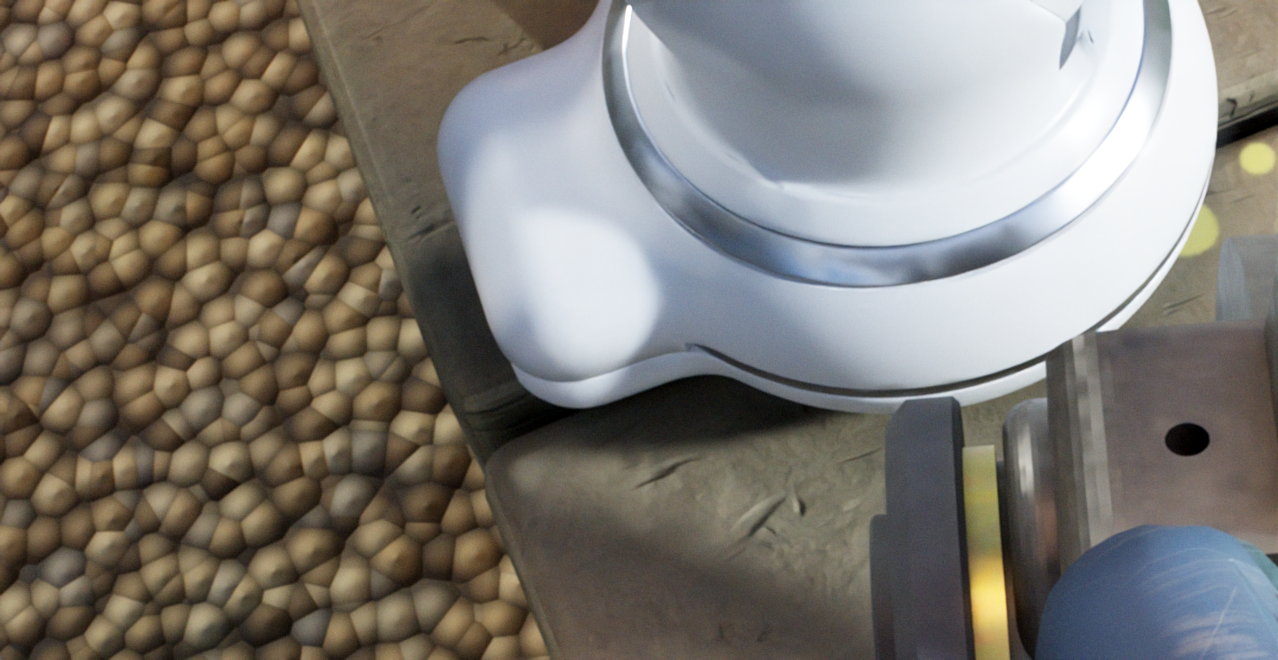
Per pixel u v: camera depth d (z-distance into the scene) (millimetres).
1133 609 139
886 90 349
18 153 1006
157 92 1013
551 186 398
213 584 928
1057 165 385
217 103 1010
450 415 950
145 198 994
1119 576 140
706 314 396
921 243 383
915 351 391
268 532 935
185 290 976
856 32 337
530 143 401
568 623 419
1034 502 312
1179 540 142
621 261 394
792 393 405
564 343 396
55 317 975
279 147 1000
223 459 947
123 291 978
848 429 430
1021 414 321
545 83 406
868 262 383
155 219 990
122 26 1027
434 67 461
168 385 961
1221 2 459
